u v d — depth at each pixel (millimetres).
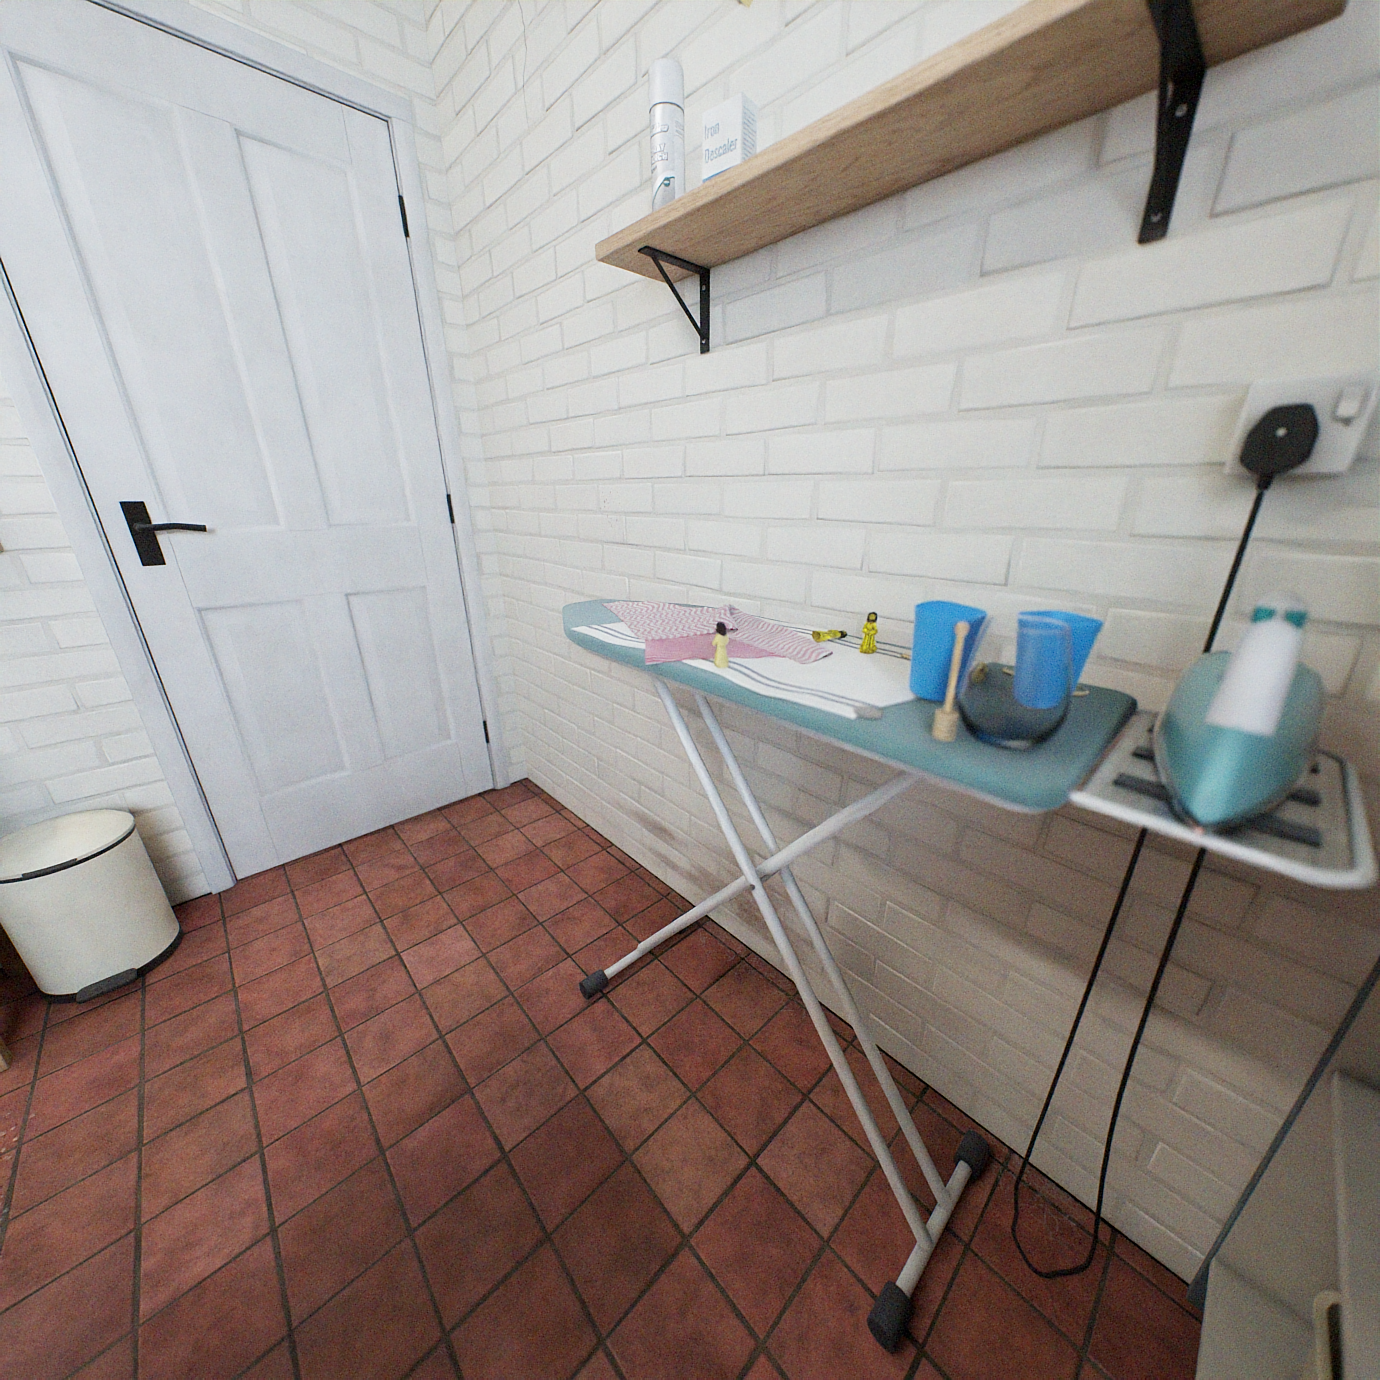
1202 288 548
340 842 1798
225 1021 1202
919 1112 1027
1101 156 578
